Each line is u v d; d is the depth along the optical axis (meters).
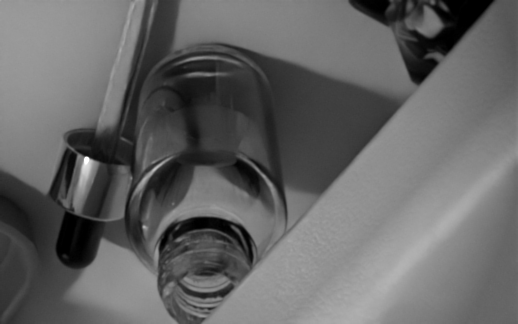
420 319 0.084
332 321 0.087
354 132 0.256
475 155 0.080
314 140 0.258
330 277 0.089
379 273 0.084
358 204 0.092
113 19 0.245
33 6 0.244
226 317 0.103
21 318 0.288
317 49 0.246
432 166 0.084
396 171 0.089
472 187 0.080
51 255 0.278
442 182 0.082
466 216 0.080
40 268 0.280
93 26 0.246
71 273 0.280
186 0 0.242
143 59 0.250
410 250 0.083
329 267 0.090
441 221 0.081
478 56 0.087
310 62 0.248
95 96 0.255
